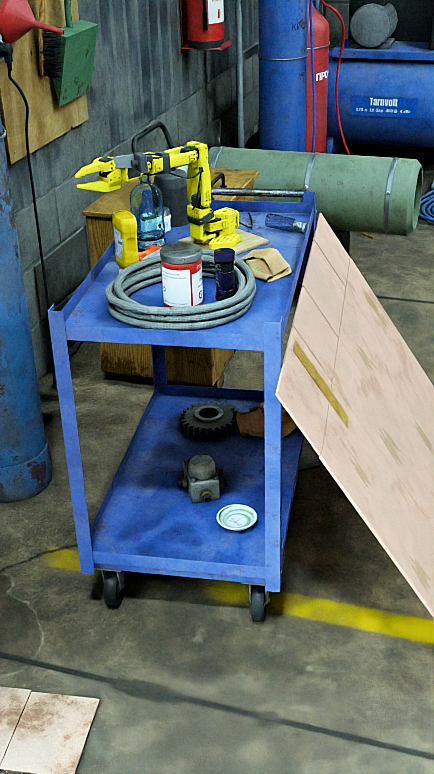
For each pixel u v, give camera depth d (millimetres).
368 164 3464
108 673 2109
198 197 2206
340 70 4976
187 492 2403
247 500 2366
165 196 2396
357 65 4964
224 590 2332
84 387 3234
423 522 2141
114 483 2422
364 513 1852
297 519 2568
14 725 1984
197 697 2042
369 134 5074
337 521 2555
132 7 3637
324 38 4498
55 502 2669
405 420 2386
